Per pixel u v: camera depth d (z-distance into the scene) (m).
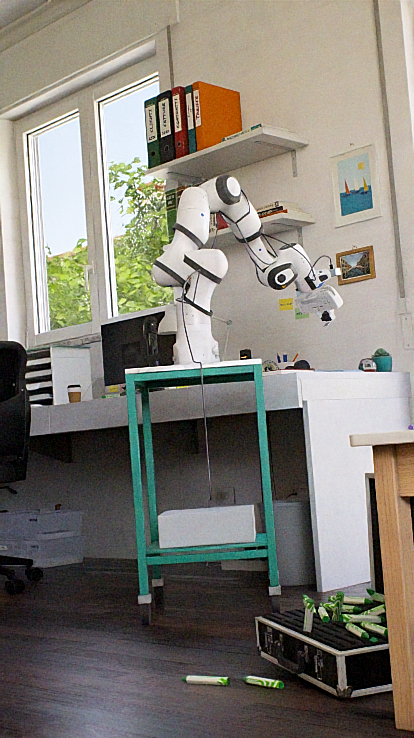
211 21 4.859
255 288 4.657
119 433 5.316
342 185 4.307
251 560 4.370
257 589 3.764
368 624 2.187
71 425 4.484
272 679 2.290
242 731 1.885
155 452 5.123
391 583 1.834
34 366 5.336
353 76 4.277
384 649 2.075
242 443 4.710
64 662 2.657
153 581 3.530
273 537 3.139
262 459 3.158
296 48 4.493
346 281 4.282
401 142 4.110
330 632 2.195
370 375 3.895
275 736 1.837
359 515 3.757
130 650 2.756
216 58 4.835
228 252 4.776
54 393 5.125
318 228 4.404
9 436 4.248
